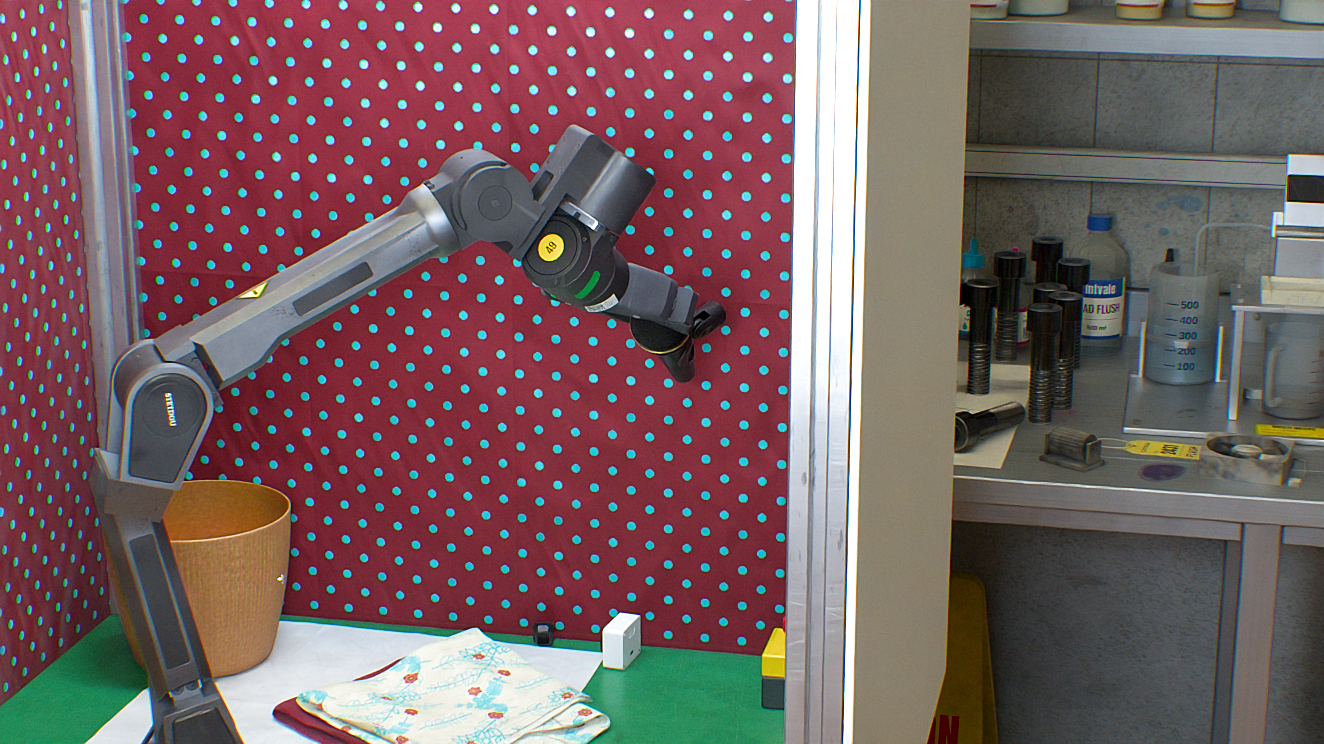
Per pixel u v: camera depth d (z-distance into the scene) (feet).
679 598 7.463
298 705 6.931
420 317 7.393
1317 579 10.152
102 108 7.294
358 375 7.495
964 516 8.293
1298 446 8.457
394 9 7.135
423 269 7.347
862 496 4.905
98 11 7.209
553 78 7.085
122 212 7.402
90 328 7.516
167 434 5.322
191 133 7.393
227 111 7.345
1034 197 9.948
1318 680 10.275
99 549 7.678
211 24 7.278
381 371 7.474
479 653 7.236
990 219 10.016
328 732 6.777
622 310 5.895
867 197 4.686
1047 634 10.498
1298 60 9.553
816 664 4.988
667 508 7.387
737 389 7.228
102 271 7.468
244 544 7.105
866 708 5.216
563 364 7.331
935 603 6.810
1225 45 8.894
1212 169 9.669
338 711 6.828
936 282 6.243
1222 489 7.985
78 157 7.361
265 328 5.402
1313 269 8.777
